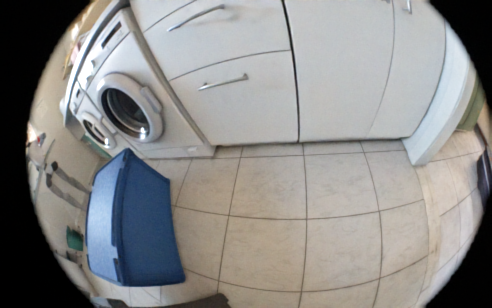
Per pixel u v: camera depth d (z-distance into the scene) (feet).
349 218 1.387
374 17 0.470
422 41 0.355
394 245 0.938
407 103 1.050
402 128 1.380
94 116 1.646
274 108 1.512
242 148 2.444
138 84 1.159
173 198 2.075
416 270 0.478
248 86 1.308
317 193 1.697
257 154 2.292
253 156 2.284
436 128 0.853
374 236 1.134
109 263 0.486
